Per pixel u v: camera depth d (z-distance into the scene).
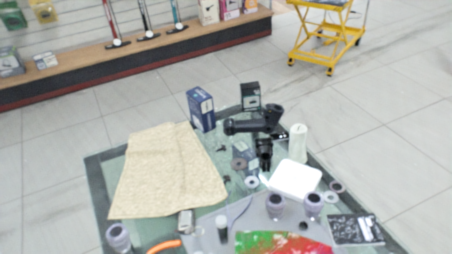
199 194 0.912
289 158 0.982
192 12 3.455
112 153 1.089
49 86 2.957
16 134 2.676
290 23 3.863
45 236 1.938
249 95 1.138
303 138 0.925
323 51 3.319
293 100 2.750
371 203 1.945
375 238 0.775
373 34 3.504
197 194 0.913
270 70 3.129
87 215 2.028
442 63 2.994
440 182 2.021
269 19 3.555
